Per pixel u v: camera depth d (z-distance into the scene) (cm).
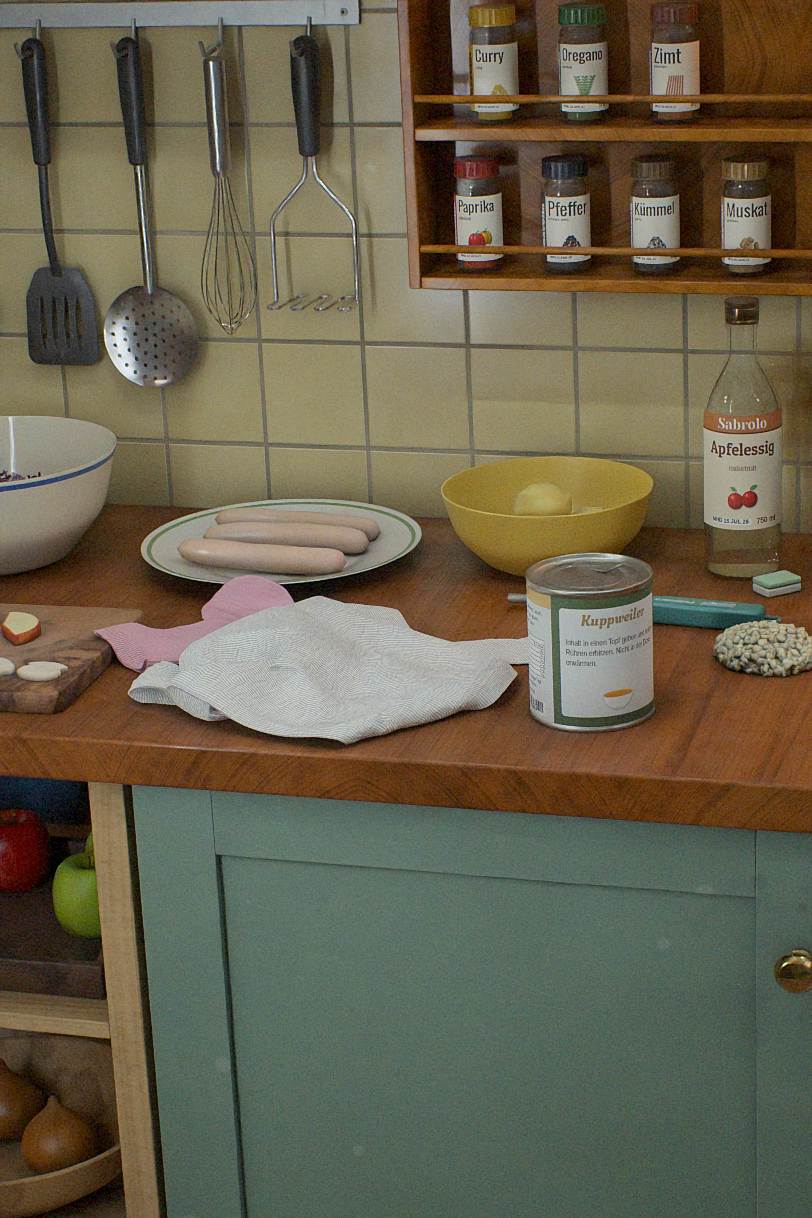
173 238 273.6
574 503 266.1
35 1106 266.9
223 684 222.6
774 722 218.1
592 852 216.8
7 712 228.0
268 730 219.1
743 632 230.7
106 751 221.6
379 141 264.3
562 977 222.1
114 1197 259.7
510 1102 227.3
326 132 265.5
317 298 269.8
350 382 273.3
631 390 265.4
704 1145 223.5
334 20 261.0
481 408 270.3
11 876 258.4
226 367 276.5
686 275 254.4
